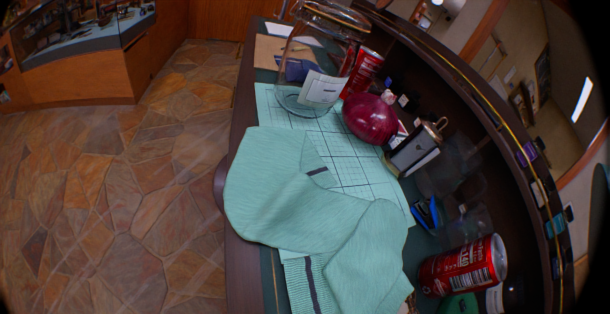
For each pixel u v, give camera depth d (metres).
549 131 1.496
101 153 0.836
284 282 0.158
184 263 0.712
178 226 0.803
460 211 0.296
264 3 1.771
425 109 0.469
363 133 0.275
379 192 0.256
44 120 0.692
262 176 0.215
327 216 0.208
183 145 1.075
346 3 2.646
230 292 0.139
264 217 0.171
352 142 0.303
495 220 0.241
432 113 0.385
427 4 4.587
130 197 0.783
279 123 0.279
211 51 1.859
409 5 1.674
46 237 0.389
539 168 0.145
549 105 1.388
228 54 1.903
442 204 0.292
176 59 1.609
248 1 1.720
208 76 1.554
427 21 6.381
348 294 0.147
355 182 0.254
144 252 0.665
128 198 0.776
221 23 1.895
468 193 0.326
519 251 0.158
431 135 0.214
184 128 1.153
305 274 0.165
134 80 1.002
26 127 0.540
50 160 0.613
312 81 0.227
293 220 0.193
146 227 0.737
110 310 0.416
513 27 0.662
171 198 0.870
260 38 0.471
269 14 1.902
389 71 0.537
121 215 0.711
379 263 0.179
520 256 0.152
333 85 0.235
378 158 0.300
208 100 1.368
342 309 0.141
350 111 0.283
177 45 1.719
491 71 1.222
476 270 0.111
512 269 0.160
